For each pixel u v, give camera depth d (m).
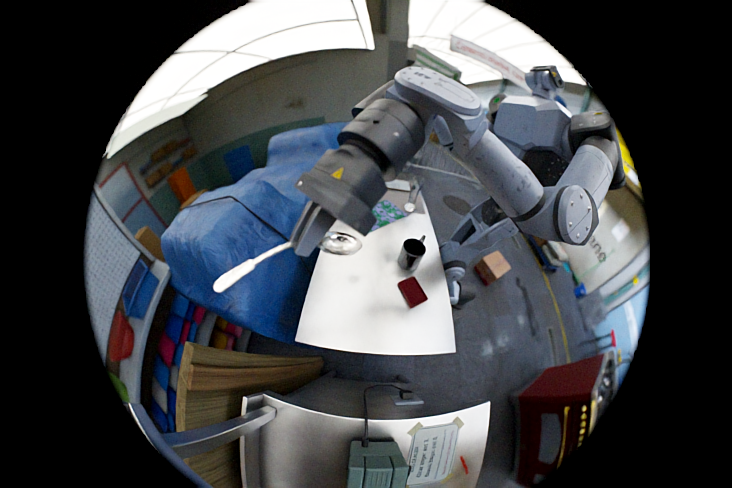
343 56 0.959
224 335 0.727
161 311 0.354
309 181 0.143
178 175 1.221
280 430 0.153
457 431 0.153
